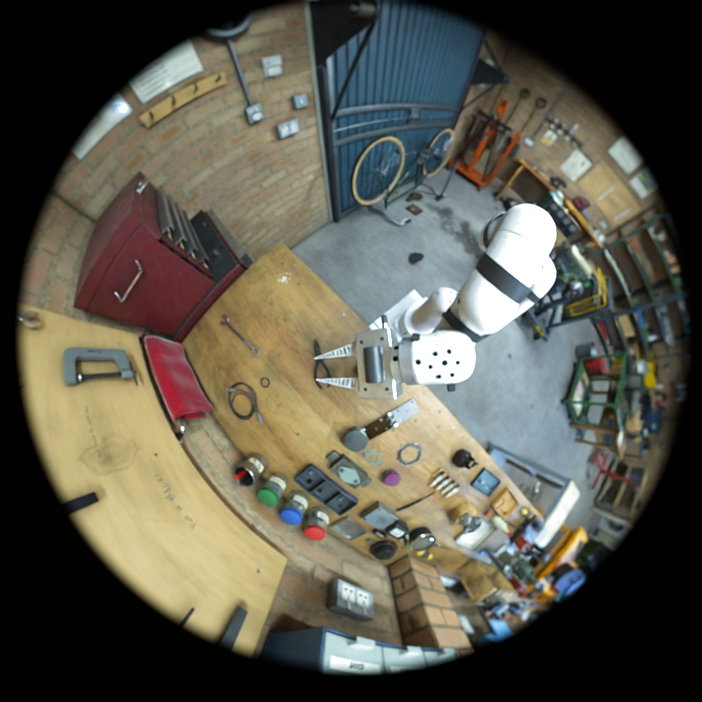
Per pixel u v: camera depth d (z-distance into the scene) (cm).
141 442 17.9
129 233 17.7
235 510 27.1
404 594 21.0
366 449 48.5
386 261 161.3
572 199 102.2
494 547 33.0
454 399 136.4
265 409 50.6
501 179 179.2
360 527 40.4
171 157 33.0
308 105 52.8
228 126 40.2
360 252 163.1
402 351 24.4
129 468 12.0
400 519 41.8
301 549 28.5
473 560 32.5
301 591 15.4
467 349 19.8
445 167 207.3
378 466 47.2
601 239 86.5
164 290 36.3
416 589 21.2
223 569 10.8
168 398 30.9
